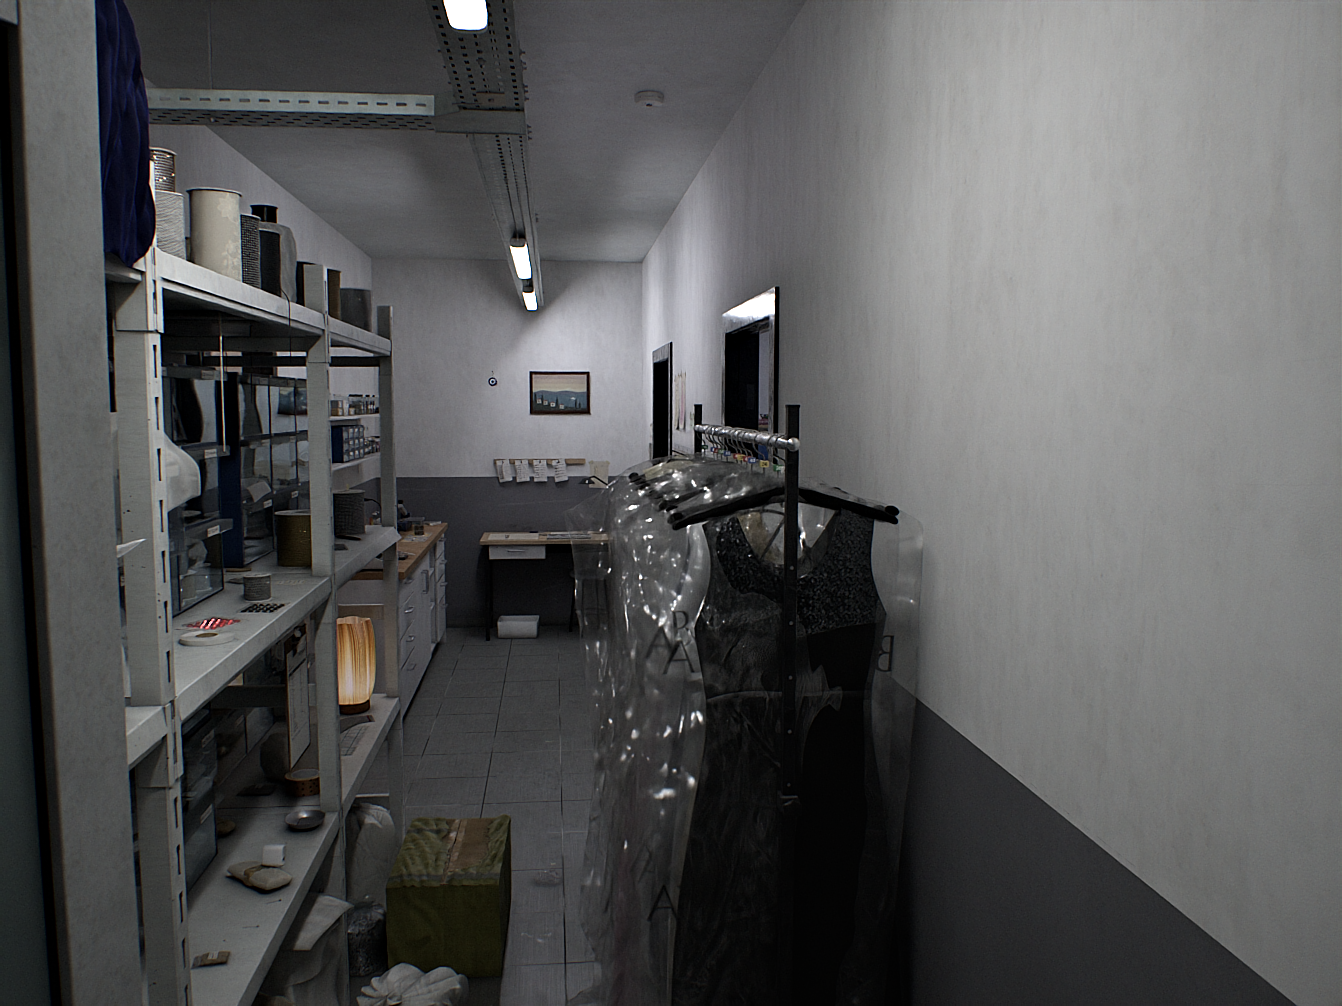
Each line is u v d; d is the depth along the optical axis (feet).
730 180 13.589
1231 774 3.577
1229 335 3.572
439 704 20.399
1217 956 3.652
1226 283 3.584
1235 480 3.549
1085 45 4.513
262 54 10.899
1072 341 4.669
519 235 15.611
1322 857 3.142
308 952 8.556
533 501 27.381
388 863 12.086
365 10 9.688
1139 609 4.148
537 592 27.618
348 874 11.854
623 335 27.242
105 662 2.681
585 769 16.793
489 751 17.646
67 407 2.537
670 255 20.568
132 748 4.934
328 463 9.369
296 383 12.944
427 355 26.724
